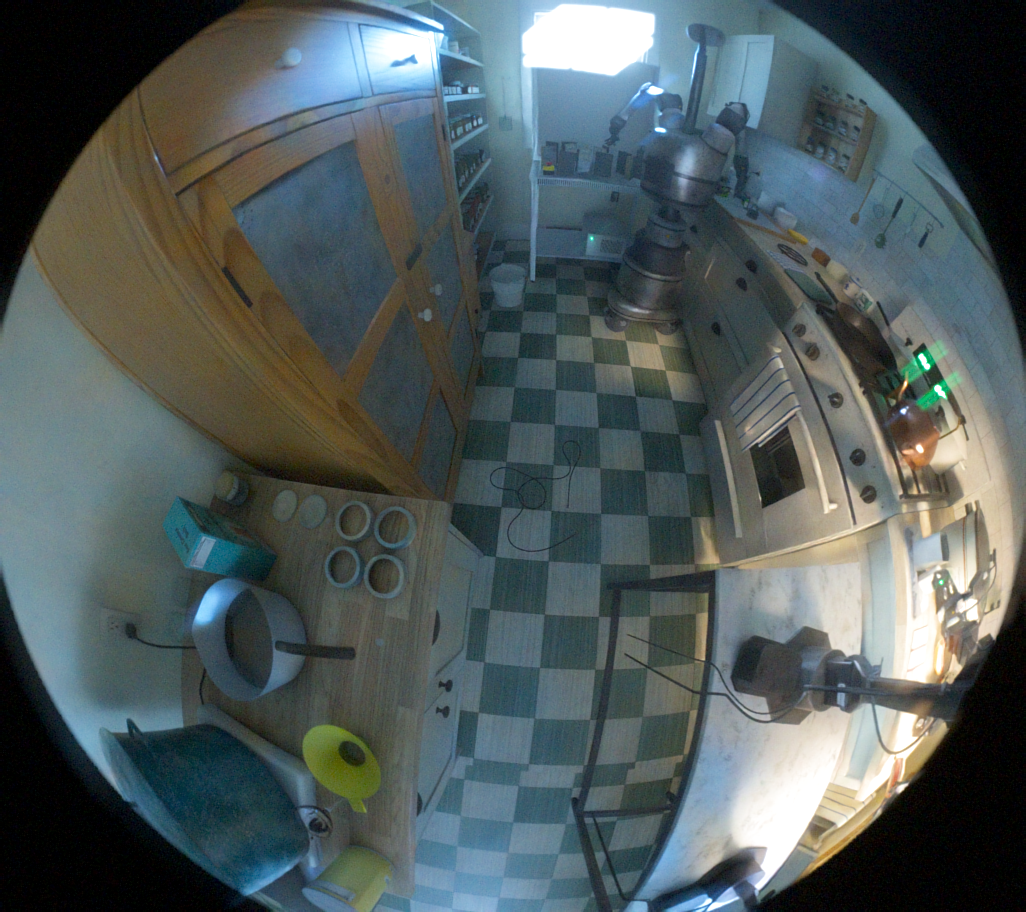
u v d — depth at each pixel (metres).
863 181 0.415
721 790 0.246
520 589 1.196
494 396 1.643
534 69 0.992
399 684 0.378
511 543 1.281
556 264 2.249
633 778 0.763
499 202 2.171
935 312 0.319
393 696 0.368
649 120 1.195
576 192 2.012
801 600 0.397
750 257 0.976
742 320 1.119
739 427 0.996
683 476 1.383
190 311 0.182
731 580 0.439
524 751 0.872
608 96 1.118
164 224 0.106
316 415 0.386
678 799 0.271
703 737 0.315
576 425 1.539
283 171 0.213
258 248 0.233
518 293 1.899
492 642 1.099
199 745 0.163
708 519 1.276
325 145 0.254
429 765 0.511
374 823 0.240
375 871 0.148
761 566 0.917
